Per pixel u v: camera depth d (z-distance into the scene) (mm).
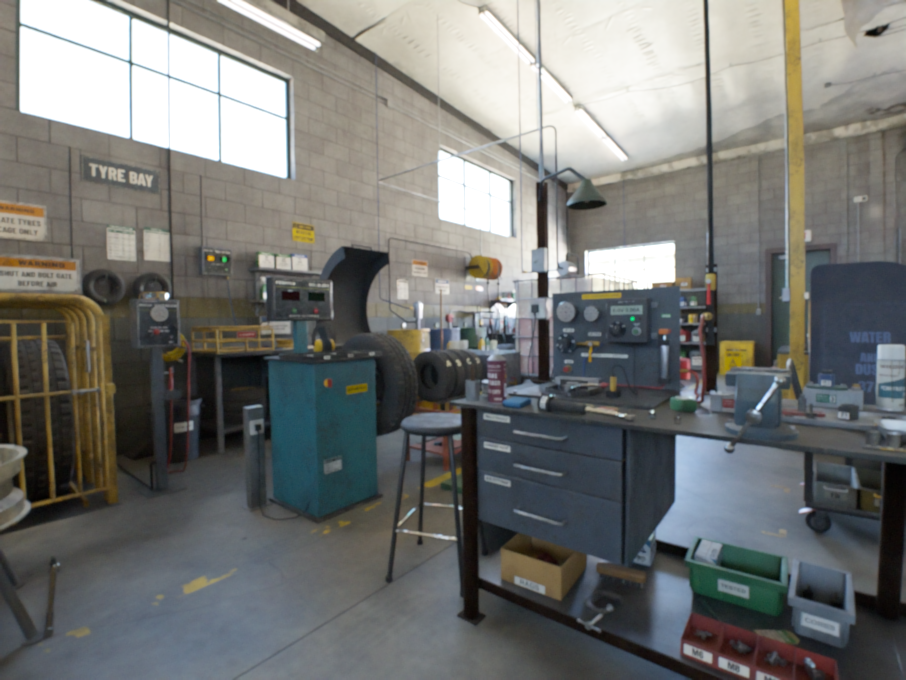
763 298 8477
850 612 1203
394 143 6301
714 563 1503
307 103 5194
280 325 4919
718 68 6051
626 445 1267
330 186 5463
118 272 3766
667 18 5134
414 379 2978
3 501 1524
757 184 8442
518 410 1446
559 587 1500
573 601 1493
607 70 6199
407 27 5423
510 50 5820
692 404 1359
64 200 3464
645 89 6622
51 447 2459
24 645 1467
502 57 5975
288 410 2620
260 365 4720
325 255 5418
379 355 2762
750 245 8579
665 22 5200
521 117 7592
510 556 1610
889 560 1328
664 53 5772
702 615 1397
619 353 1843
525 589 1569
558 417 1356
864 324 2458
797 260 3571
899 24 4983
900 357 1286
